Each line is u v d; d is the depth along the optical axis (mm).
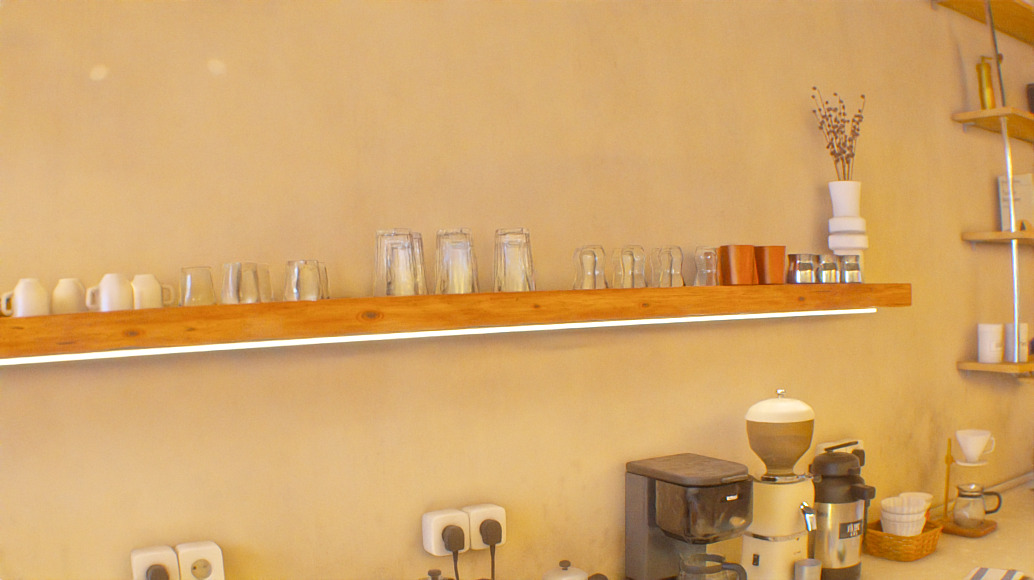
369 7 1703
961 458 2656
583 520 1977
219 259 1607
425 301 1535
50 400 1485
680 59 2045
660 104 2021
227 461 1631
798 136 2231
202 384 1605
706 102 2084
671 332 2059
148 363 1560
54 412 1489
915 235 2480
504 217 1855
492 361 1859
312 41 1658
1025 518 2420
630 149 1987
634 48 1984
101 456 1529
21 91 1426
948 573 2043
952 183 2576
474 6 1803
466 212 1817
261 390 1654
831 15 2292
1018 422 2838
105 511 1535
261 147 1629
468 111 1808
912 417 2506
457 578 1775
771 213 2190
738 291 1842
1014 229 2438
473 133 1816
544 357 1912
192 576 1565
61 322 1274
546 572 1812
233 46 1592
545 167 1893
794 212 2229
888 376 2438
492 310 1589
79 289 1401
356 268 1723
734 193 2131
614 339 1988
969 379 2654
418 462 1798
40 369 1474
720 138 2106
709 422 2124
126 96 1512
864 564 2213
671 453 2076
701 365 2104
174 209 1566
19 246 1446
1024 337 2502
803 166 2241
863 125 2356
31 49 1427
